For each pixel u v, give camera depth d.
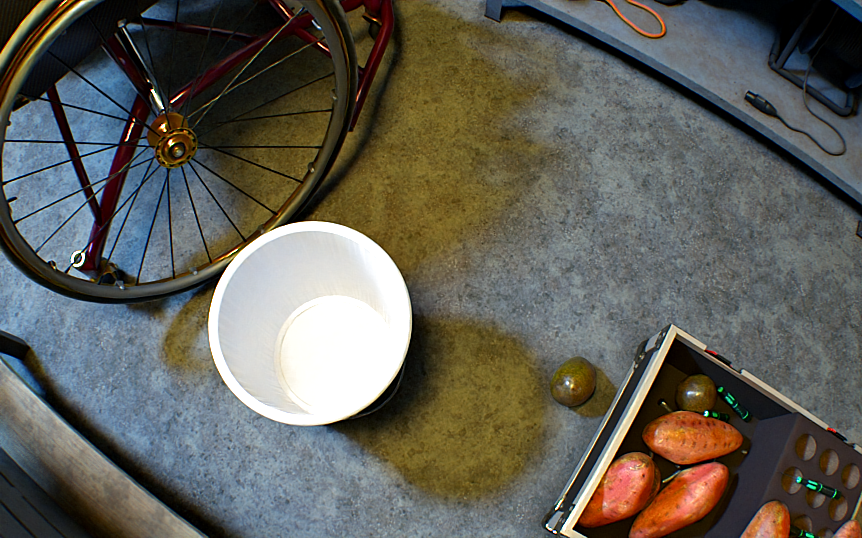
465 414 1.072
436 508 1.026
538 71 1.271
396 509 1.024
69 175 1.198
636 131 1.234
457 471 1.044
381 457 1.049
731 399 1.030
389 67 1.268
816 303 1.135
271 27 1.302
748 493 0.928
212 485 1.028
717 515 0.992
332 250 0.945
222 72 0.972
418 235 1.163
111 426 1.051
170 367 1.086
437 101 1.245
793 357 1.102
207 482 1.029
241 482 1.031
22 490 0.719
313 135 1.221
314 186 1.115
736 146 1.232
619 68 1.280
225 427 1.058
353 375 1.085
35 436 0.806
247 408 1.069
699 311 1.128
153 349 1.095
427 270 1.144
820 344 1.110
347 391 1.077
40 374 1.074
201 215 1.171
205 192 1.185
